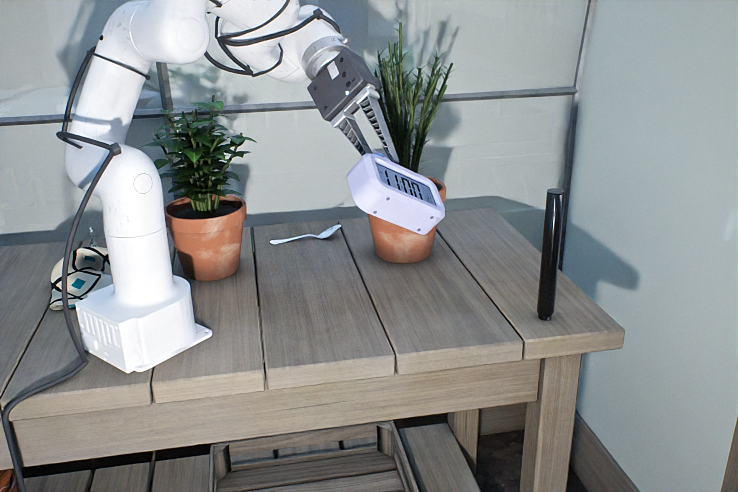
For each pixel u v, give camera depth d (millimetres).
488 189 1648
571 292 1113
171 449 1740
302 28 1035
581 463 1717
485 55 1510
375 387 1024
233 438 1012
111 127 967
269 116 1489
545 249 987
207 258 1154
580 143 1601
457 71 1514
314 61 1025
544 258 992
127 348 905
